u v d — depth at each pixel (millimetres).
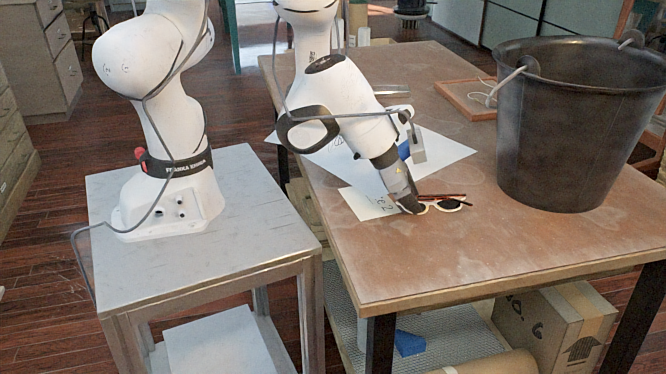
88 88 3701
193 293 843
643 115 807
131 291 818
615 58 963
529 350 1224
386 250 848
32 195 2440
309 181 1053
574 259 821
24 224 2233
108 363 1581
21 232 2182
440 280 783
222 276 849
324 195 998
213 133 3011
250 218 990
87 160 2740
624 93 761
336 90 785
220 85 3718
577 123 809
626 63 948
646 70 910
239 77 3863
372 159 873
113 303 795
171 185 924
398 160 876
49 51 2964
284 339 1654
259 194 1065
